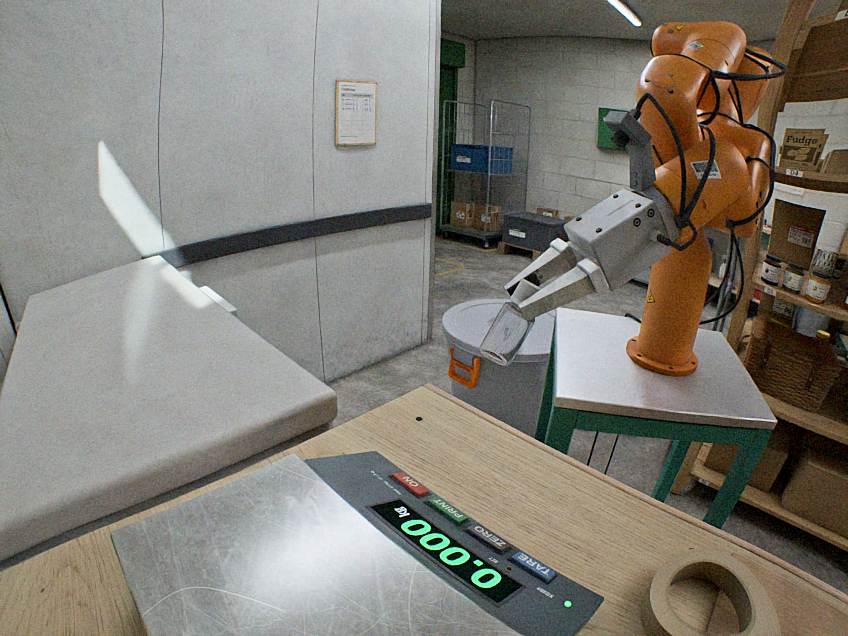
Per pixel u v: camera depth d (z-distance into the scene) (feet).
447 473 1.519
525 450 1.634
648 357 1.994
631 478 5.450
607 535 1.220
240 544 0.872
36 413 1.769
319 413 2.199
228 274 5.770
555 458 1.586
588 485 1.443
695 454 4.717
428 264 8.512
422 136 7.361
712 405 1.654
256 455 2.055
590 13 10.087
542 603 0.858
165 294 3.489
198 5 3.910
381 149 6.870
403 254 7.973
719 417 1.580
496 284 12.714
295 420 2.102
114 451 1.634
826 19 2.583
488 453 1.620
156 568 0.752
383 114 6.645
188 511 0.937
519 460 1.581
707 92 1.360
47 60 3.135
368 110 6.387
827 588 0.892
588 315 2.562
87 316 3.033
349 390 7.474
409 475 1.366
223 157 5.135
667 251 1.243
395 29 6.123
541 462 1.568
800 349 3.772
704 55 1.333
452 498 1.407
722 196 1.151
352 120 6.263
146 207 4.614
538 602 0.860
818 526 3.595
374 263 7.570
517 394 5.289
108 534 1.071
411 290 8.409
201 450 1.772
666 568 0.968
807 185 3.927
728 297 5.795
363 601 0.768
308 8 4.975
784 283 3.568
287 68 5.231
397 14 6.012
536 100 15.748
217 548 0.848
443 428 1.760
